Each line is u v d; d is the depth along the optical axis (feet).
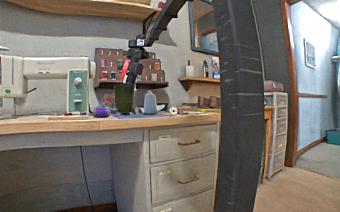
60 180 3.129
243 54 0.522
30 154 2.845
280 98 5.169
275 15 6.123
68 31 3.345
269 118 4.834
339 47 9.969
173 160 2.394
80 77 2.441
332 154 7.045
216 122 2.788
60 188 3.235
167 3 1.627
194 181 2.566
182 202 2.471
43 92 3.127
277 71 6.422
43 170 2.960
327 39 9.677
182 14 4.862
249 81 0.527
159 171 2.274
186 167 2.487
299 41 7.172
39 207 3.008
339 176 5.078
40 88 3.089
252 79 0.530
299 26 7.246
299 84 6.878
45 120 1.689
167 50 4.605
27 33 2.907
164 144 2.311
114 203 3.822
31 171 2.842
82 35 3.522
